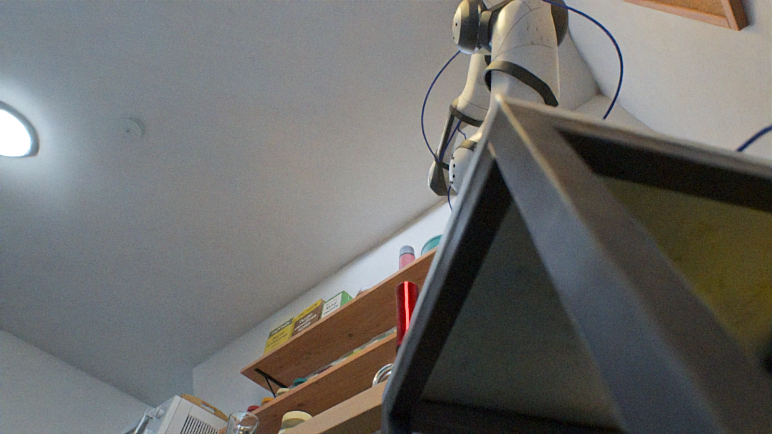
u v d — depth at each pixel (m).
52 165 2.171
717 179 0.289
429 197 2.221
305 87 1.910
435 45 1.794
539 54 0.671
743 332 0.412
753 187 0.291
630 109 1.613
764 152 0.865
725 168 0.284
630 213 0.338
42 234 2.429
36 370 2.934
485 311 0.405
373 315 1.737
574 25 1.581
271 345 2.128
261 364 1.939
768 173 0.293
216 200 2.266
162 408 1.856
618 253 0.149
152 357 3.040
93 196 2.272
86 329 2.887
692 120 1.111
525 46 0.674
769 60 0.662
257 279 2.583
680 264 0.366
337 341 1.834
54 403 2.912
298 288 2.617
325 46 1.808
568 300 0.162
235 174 2.173
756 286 0.378
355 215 2.297
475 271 0.341
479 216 0.311
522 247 0.361
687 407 0.103
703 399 0.101
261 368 1.955
